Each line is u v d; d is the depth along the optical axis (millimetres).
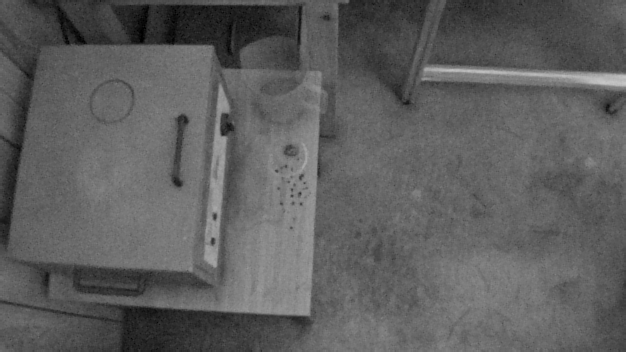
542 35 1989
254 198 1234
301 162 1251
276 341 1769
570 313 1770
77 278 996
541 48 1977
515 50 1977
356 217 1853
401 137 1910
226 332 1777
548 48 1977
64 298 1191
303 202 1231
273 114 1276
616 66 1959
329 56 1380
